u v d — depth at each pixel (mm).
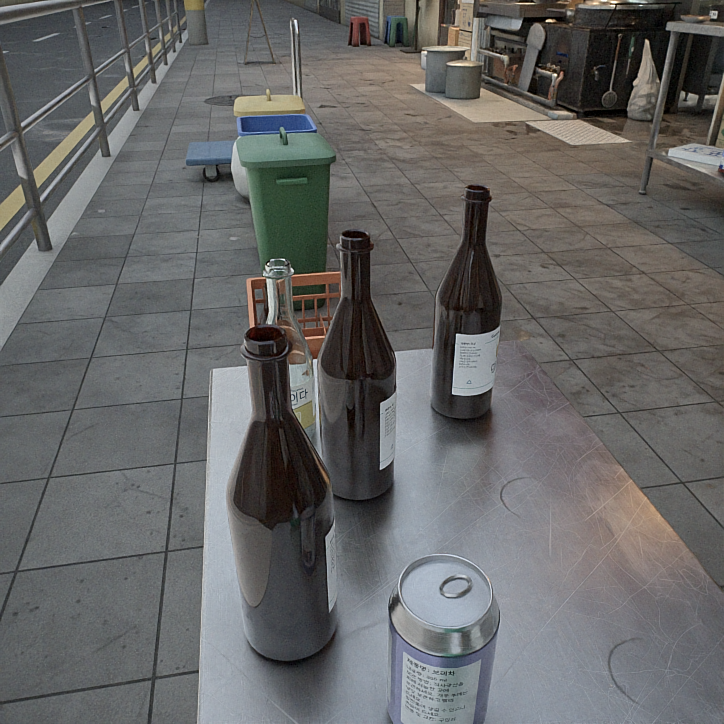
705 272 2714
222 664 486
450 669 378
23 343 2221
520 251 2932
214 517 619
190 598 1307
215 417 759
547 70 5937
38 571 1369
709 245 2983
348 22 15585
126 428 1800
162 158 4468
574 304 2459
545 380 824
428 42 10501
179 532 1462
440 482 659
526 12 6248
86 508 1530
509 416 757
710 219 3297
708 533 1451
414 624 377
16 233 2599
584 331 2273
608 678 475
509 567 564
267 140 2256
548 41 5999
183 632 1239
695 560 570
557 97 5932
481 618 374
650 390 1949
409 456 695
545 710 455
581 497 639
